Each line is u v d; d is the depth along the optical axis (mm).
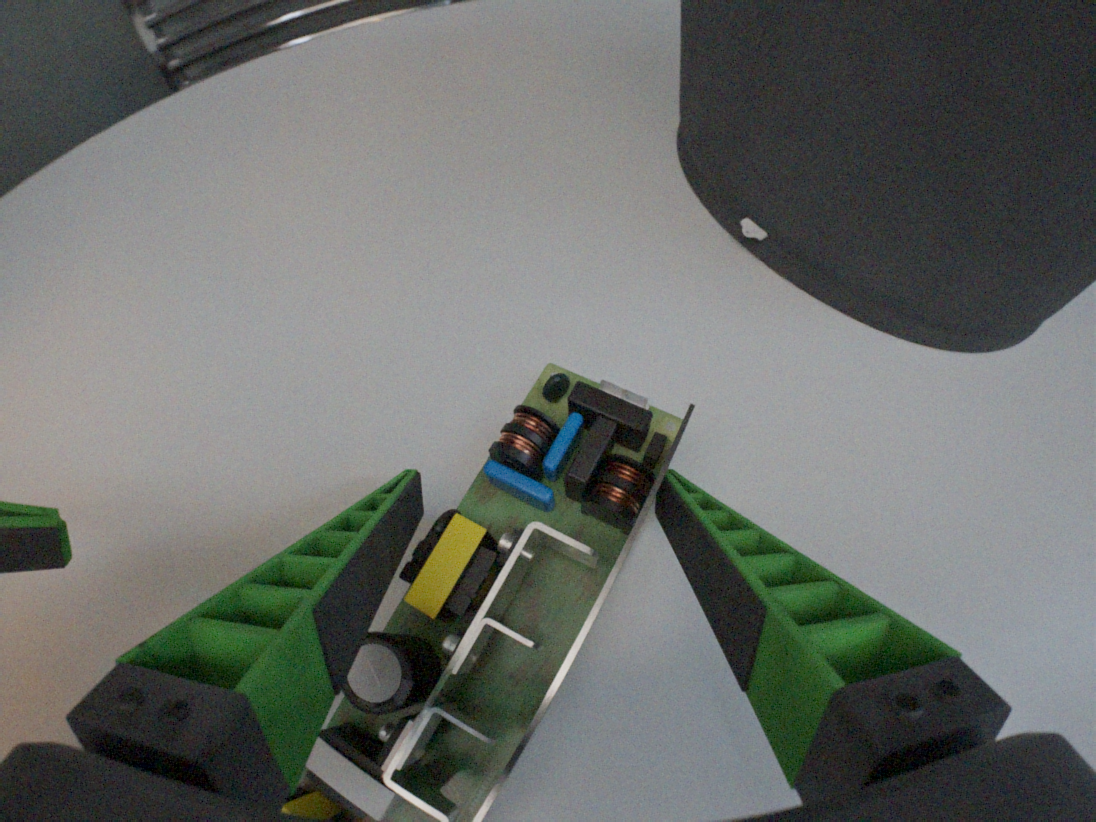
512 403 175
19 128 497
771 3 112
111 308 221
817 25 104
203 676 61
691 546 111
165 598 144
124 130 370
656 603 140
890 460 156
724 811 109
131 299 222
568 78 292
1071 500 140
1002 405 163
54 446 178
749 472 158
